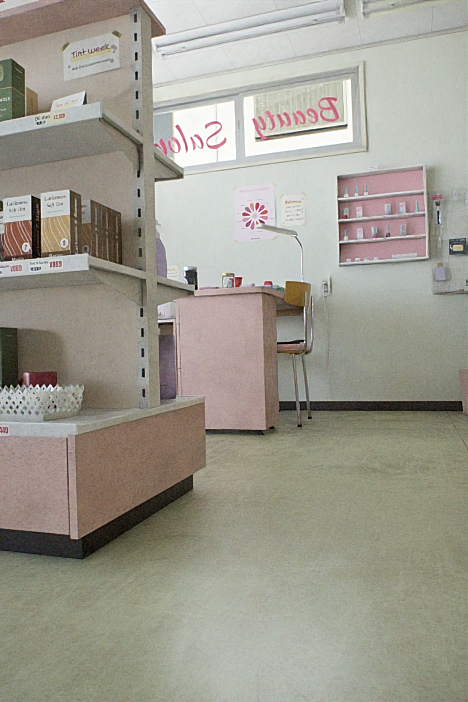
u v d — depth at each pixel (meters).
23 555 1.141
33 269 1.157
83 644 0.778
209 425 2.810
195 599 0.917
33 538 1.146
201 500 1.545
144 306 1.366
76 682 0.685
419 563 1.041
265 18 3.360
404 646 0.749
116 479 1.199
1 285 1.404
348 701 0.633
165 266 1.625
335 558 1.082
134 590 0.958
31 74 1.500
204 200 4.078
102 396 1.428
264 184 3.934
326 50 3.782
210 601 0.908
